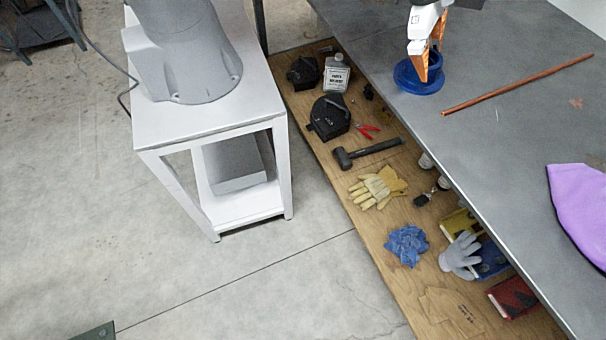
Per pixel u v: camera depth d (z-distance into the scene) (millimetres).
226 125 749
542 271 433
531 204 485
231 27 944
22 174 1556
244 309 1233
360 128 1402
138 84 821
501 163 524
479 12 743
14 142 1658
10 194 1499
